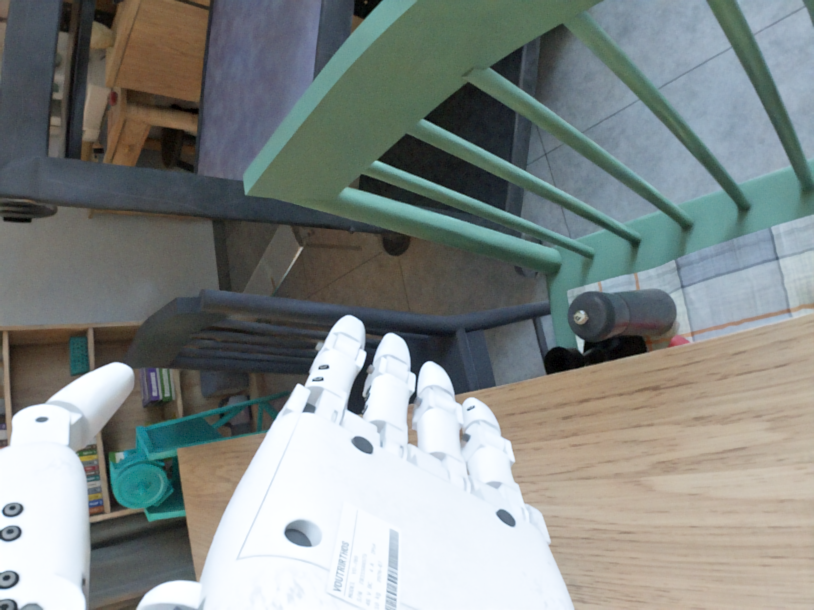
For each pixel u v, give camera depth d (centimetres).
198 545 92.2
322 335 77.2
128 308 233.0
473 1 22.6
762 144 80.8
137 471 159.0
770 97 29.5
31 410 10.0
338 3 67.6
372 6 133.7
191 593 6.9
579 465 30.2
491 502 11.9
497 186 104.0
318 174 37.3
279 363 92.7
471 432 16.9
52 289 212.5
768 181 44.9
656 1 93.7
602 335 42.7
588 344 60.1
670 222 52.8
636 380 27.4
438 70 28.3
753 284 46.3
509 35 25.6
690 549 24.8
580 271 61.7
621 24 100.1
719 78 85.7
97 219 234.1
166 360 80.9
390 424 13.6
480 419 17.6
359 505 8.6
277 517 7.5
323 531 7.5
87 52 72.4
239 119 91.5
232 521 7.8
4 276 200.3
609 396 28.7
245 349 82.0
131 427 216.0
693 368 24.9
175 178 57.8
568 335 63.2
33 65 45.8
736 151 84.4
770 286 45.1
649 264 54.8
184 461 96.5
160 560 184.3
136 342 70.2
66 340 204.2
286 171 35.8
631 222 56.4
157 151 264.6
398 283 160.0
